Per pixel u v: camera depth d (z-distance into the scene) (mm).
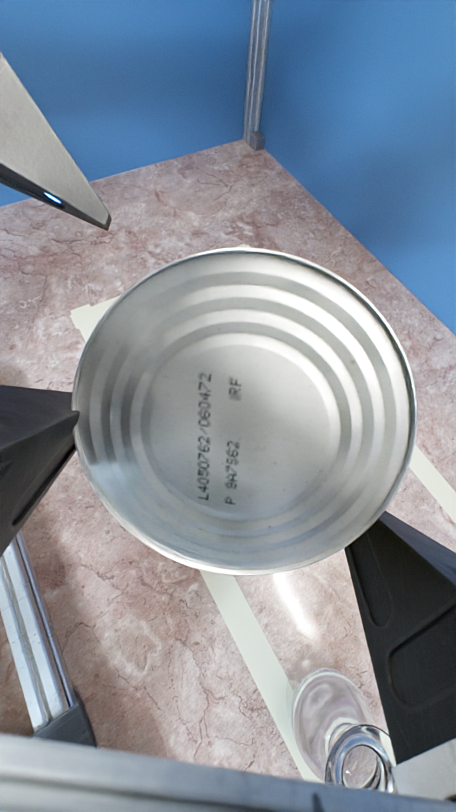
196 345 62
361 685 349
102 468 71
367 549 82
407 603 65
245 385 63
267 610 372
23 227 601
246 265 57
